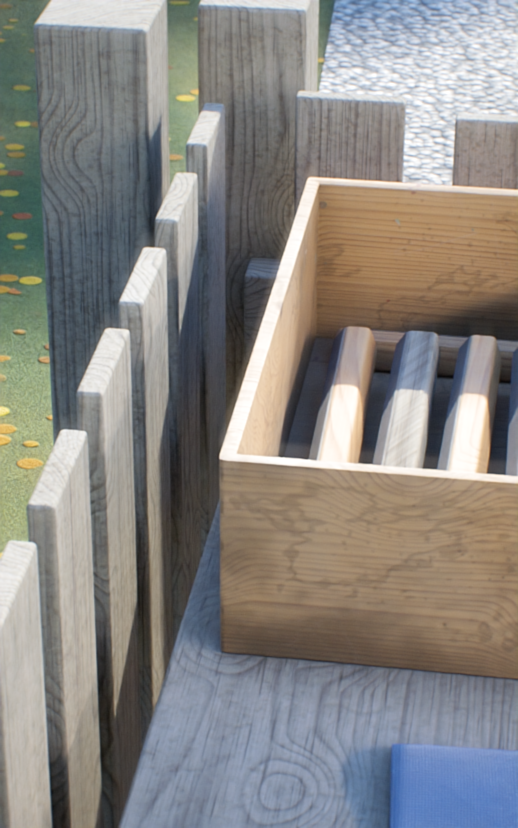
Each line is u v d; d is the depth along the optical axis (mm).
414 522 1271
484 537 1269
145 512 1507
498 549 1272
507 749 1258
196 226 1622
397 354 1575
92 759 1374
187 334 1619
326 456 1436
